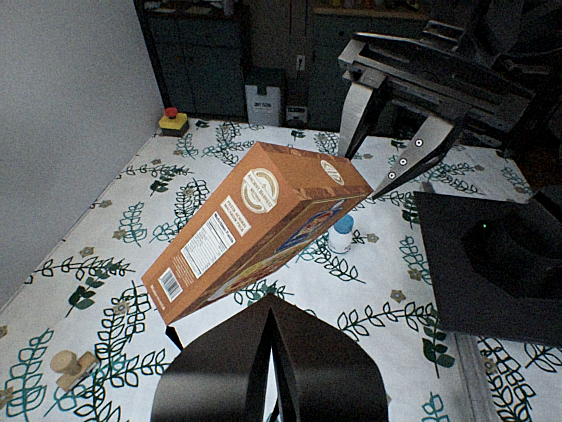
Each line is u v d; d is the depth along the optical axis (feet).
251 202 0.482
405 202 2.678
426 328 1.881
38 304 1.920
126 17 2.684
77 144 2.323
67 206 2.301
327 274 2.135
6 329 1.805
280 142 3.291
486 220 2.342
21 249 1.978
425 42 0.741
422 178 2.922
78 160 2.351
